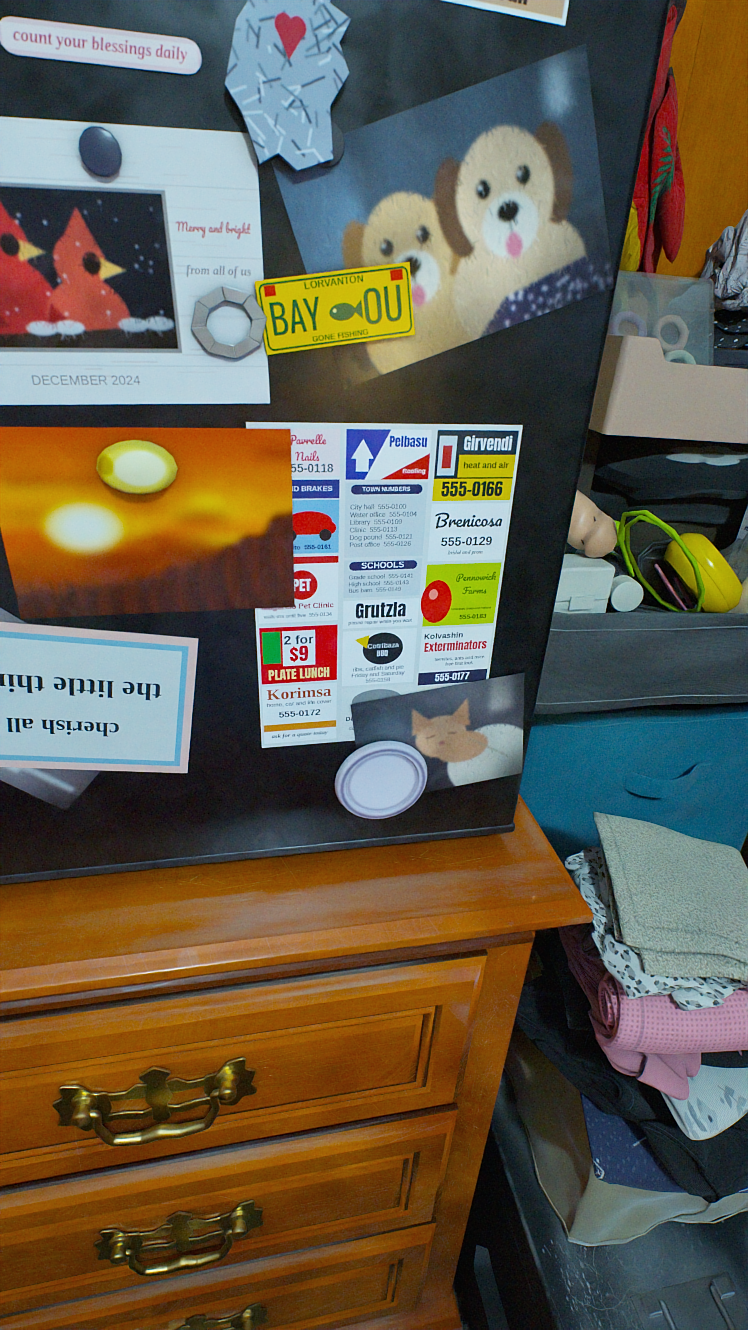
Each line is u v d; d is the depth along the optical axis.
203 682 0.401
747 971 0.459
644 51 0.298
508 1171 0.717
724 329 0.734
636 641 0.582
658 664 0.598
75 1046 0.455
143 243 0.294
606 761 0.719
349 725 0.435
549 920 0.468
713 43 0.715
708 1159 0.523
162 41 0.265
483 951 0.517
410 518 0.378
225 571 0.370
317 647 0.404
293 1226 0.630
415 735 0.449
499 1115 0.766
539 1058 0.699
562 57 0.293
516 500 0.386
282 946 0.433
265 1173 0.577
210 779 0.434
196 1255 0.597
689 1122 0.501
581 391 0.364
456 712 0.446
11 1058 0.448
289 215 0.300
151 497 0.345
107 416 0.324
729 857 0.553
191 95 0.275
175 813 0.441
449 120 0.295
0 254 0.286
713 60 0.722
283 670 0.407
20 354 0.304
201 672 0.397
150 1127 0.497
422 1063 0.548
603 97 0.303
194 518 0.354
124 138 0.277
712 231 0.803
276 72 0.271
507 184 0.311
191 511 0.352
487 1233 0.784
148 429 0.330
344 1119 0.562
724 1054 0.528
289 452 0.347
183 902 0.456
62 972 0.407
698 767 0.746
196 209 0.293
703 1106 0.512
